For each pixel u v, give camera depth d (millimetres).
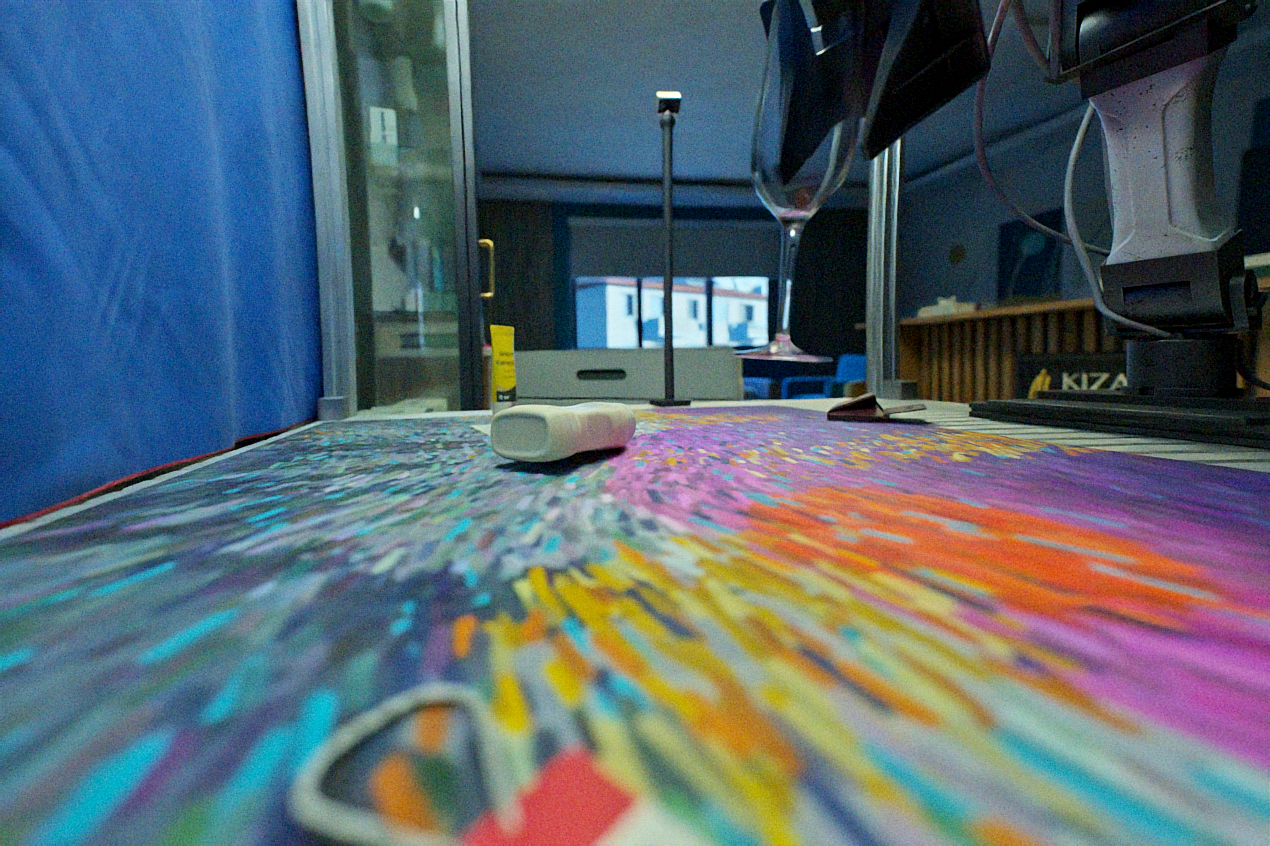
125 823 105
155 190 462
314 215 863
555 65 3342
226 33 630
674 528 251
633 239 5774
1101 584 199
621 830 92
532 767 109
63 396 345
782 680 135
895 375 1033
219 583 207
